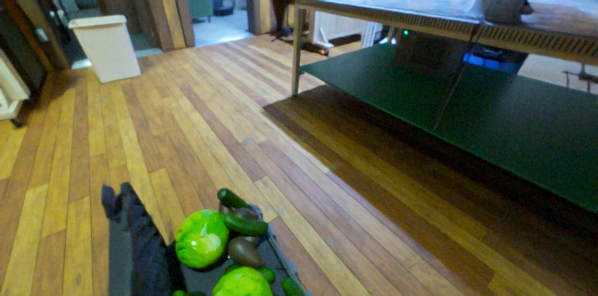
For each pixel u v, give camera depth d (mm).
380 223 949
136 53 2740
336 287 762
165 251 697
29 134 1456
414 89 1442
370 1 1171
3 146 1361
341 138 1411
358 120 1572
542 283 769
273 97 1847
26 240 896
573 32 636
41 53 2204
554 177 847
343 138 1411
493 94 1383
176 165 1227
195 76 2199
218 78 2158
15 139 1415
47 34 2157
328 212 992
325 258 837
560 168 884
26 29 2077
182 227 668
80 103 1779
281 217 973
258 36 3403
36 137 1431
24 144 1375
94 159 1267
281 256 715
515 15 747
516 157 935
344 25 2817
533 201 1033
